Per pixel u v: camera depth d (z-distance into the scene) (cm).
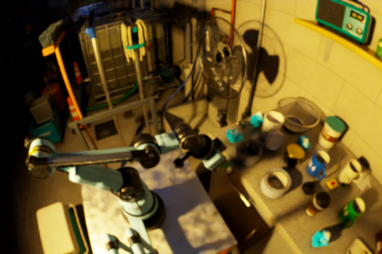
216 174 109.0
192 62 233.7
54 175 164.7
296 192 65.6
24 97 212.4
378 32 45.7
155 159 40.8
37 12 291.6
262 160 78.1
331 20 56.0
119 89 263.1
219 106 207.0
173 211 64.5
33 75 370.9
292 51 99.6
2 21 255.3
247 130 91.4
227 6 135.7
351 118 75.9
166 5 248.3
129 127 223.8
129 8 432.5
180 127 46.1
